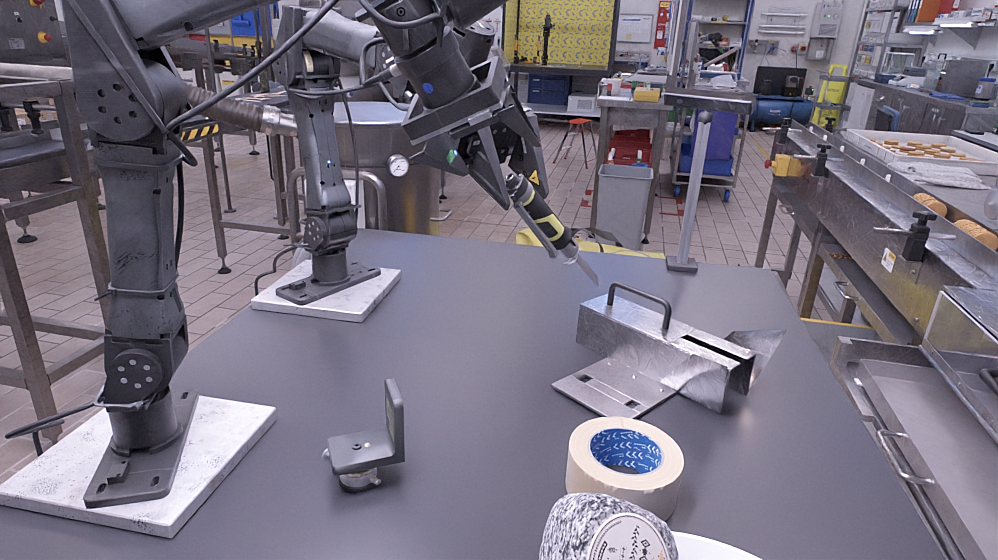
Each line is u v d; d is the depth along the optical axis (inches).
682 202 198.46
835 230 76.30
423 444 28.86
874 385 42.73
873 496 26.74
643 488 23.77
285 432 29.29
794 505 26.05
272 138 143.30
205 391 32.18
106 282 78.86
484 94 22.38
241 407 29.81
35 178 70.56
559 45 335.24
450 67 22.36
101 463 25.24
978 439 39.24
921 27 222.52
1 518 23.79
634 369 35.47
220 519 24.15
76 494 24.13
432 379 34.06
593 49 332.18
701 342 35.06
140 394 24.47
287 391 32.46
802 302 86.86
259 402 31.46
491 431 29.96
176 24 20.24
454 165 26.59
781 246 161.56
